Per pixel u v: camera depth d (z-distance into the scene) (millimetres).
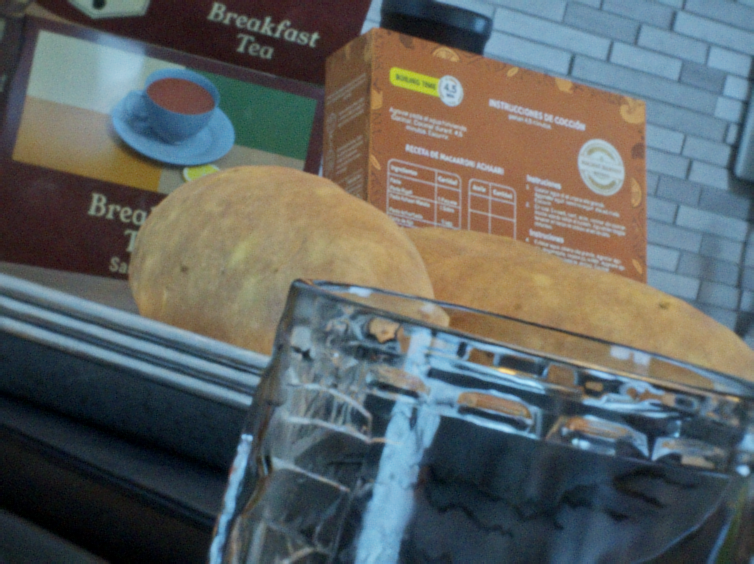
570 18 1169
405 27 1013
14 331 670
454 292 695
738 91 1228
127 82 940
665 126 1210
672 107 1211
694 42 1209
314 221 649
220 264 658
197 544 596
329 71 883
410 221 844
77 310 656
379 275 637
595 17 1177
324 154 874
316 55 969
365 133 847
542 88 894
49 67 926
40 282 731
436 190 854
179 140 954
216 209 675
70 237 939
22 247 932
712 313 1243
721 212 1237
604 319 692
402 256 646
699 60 1213
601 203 894
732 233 1242
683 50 1206
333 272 636
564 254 878
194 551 598
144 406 653
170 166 954
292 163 980
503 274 698
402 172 847
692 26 1206
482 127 873
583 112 902
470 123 870
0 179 923
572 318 691
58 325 660
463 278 698
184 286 666
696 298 1237
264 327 641
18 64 921
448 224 852
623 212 899
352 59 868
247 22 949
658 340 694
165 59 947
